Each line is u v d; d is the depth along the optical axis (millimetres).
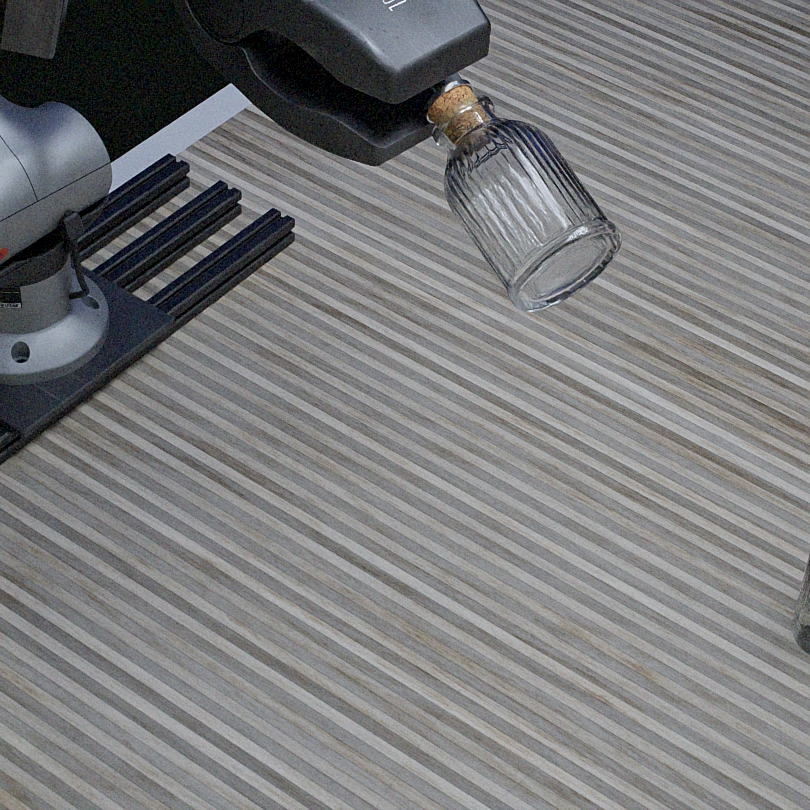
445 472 1228
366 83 863
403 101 903
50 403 1213
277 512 1196
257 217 1394
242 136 1460
